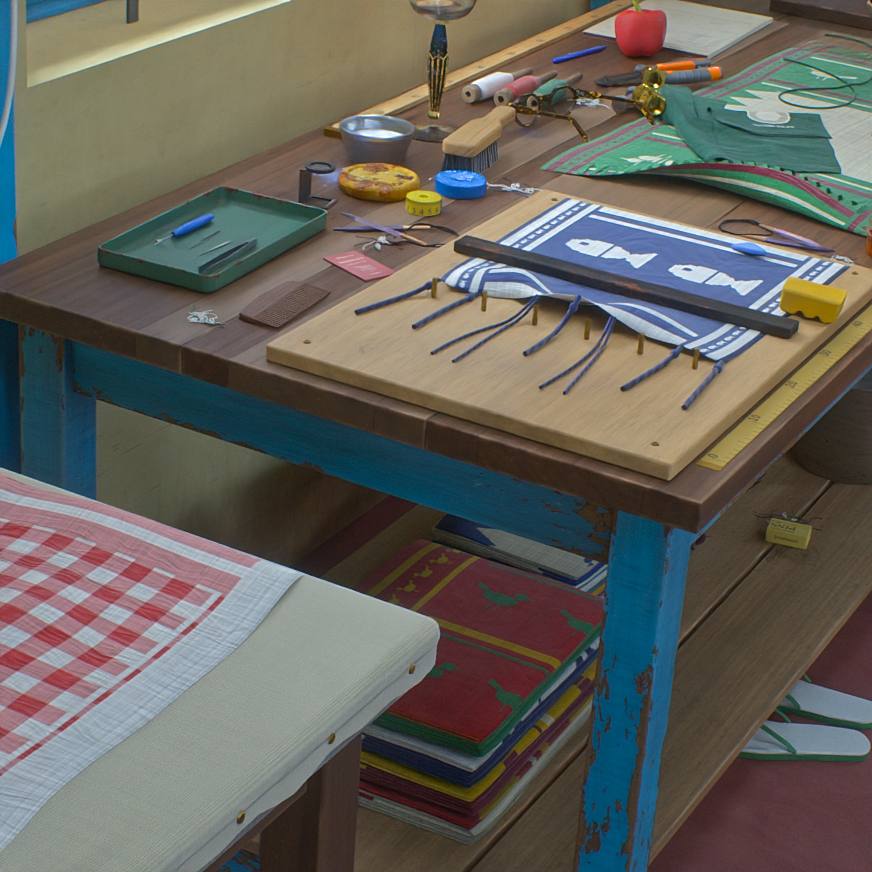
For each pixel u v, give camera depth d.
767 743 2.969
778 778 2.919
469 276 2.264
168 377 2.213
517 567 2.768
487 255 2.334
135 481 2.726
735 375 2.096
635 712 2.042
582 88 3.047
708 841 2.777
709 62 3.120
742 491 2.167
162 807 1.451
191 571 1.740
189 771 1.491
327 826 1.724
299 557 3.178
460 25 3.182
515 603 2.586
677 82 3.070
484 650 2.479
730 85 3.110
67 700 1.561
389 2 2.976
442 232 2.464
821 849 2.777
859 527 3.157
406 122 2.702
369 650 1.654
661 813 2.465
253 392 2.091
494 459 1.973
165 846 1.415
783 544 3.089
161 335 2.136
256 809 1.502
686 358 2.126
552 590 2.626
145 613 1.680
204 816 1.449
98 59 2.443
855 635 3.287
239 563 1.754
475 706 2.377
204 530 2.912
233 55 2.665
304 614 1.697
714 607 2.928
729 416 2.014
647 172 2.661
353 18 2.901
